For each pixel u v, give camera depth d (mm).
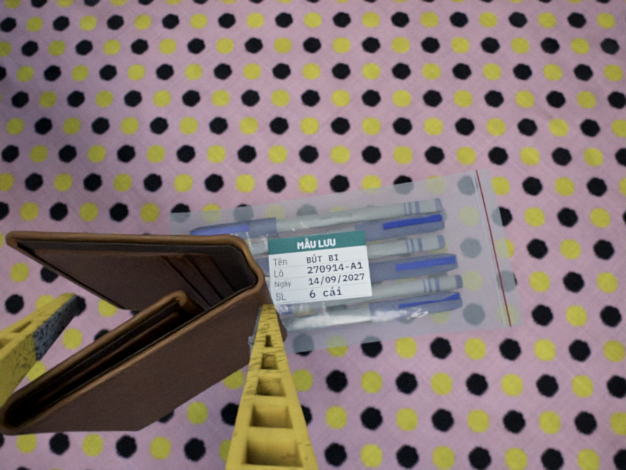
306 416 295
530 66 341
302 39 354
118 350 167
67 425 174
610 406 289
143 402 206
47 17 367
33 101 351
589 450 284
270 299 191
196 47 356
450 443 288
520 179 323
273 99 344
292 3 361
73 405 159
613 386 291
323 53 350
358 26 354
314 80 346
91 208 331
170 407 245
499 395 293
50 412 153
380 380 298
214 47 355
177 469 291
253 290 164
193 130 341
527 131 330
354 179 328
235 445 111
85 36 362
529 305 304
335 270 299
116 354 168
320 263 301
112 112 347
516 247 313
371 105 339
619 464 281
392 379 298
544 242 313
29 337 152
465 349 300
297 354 303
